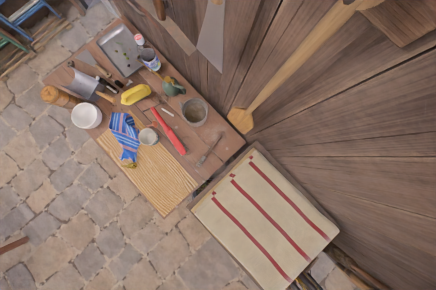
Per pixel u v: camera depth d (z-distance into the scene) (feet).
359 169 1.026
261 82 1.161
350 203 1.441
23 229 5.056
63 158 5.259
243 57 1.113
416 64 0.489
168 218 5.093
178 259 4.985
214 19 0.719
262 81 1.143
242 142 2.536
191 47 1.190
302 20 0.648
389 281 2.177
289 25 0.703
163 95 2.598
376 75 0.602
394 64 0.528
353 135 0.867
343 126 0.876
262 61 0.997
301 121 1.130
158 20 1.164
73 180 5.204
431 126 0.572
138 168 2.486
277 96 1.135
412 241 1.142
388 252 1.564
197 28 1.301
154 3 1.035
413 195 0.848
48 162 5.245
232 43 1.095
